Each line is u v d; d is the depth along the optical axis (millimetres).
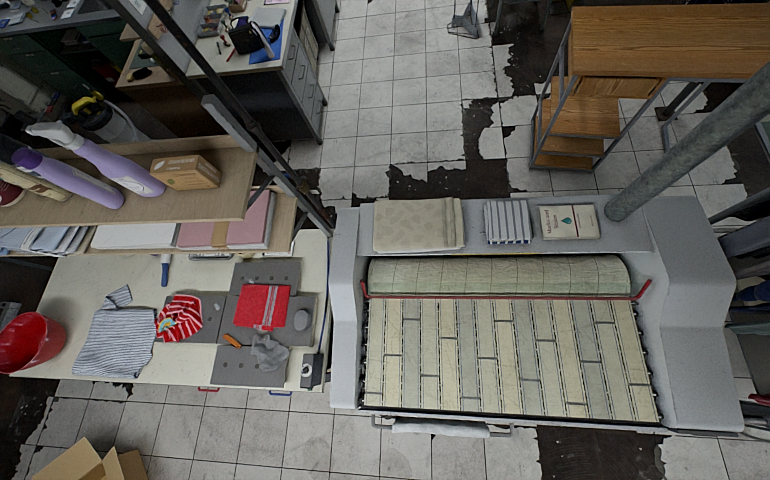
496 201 1257
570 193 2491
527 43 3108
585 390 1174
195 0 2415
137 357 1560
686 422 1065
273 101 2513
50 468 2009
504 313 1309
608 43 1744
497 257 1419
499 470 1930
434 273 1387
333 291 1271
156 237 1211
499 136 2770
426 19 3423
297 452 2122
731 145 2447
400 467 2008
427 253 1278
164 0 2109
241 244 1159
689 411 1069
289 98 2478
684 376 1095
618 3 3114
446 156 2775
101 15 2737
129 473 2116
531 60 3027
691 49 1652
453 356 1279
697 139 791
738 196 2299
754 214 1166
